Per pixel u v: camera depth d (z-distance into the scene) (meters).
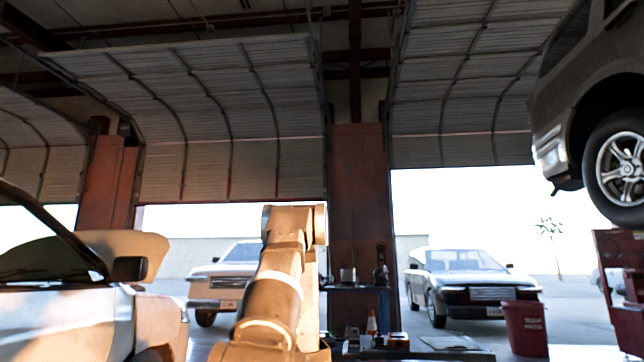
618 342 4.584
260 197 6.090
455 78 4.971
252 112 6.035
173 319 2.407
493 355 1.516
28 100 5.671
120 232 2.999
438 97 5.612
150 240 2.863
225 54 4.480
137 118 6.257
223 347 0.242
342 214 5.873
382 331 4.897
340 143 6.246
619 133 1.967
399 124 5.987
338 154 6.190
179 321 2.489
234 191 6.163
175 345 2.450
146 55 4.472
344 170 6.092
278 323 0.270
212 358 0.232
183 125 6.303
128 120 6.278
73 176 6.624
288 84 5.210
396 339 1.653
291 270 0.337
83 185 6.467
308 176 6.103
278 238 0.388
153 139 6.564
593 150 2.163
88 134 6.630
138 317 2.018
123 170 6.571
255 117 6.102
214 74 4.930
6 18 4.598
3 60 5.812
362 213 5.841
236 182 6.207
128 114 6.100
